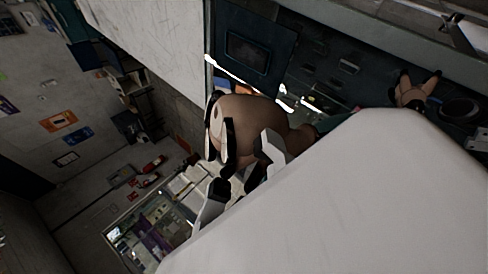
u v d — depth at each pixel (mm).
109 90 3286
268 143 105
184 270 101
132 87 3296
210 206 144
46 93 2592
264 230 64
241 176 3323
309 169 59
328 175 52
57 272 2488
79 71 2761
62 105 2831
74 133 3213
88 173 3778
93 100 3160
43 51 2331
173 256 124
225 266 73
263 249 60
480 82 277
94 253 3002
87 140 3483
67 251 2955
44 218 3170
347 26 339
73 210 3323
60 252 2889
